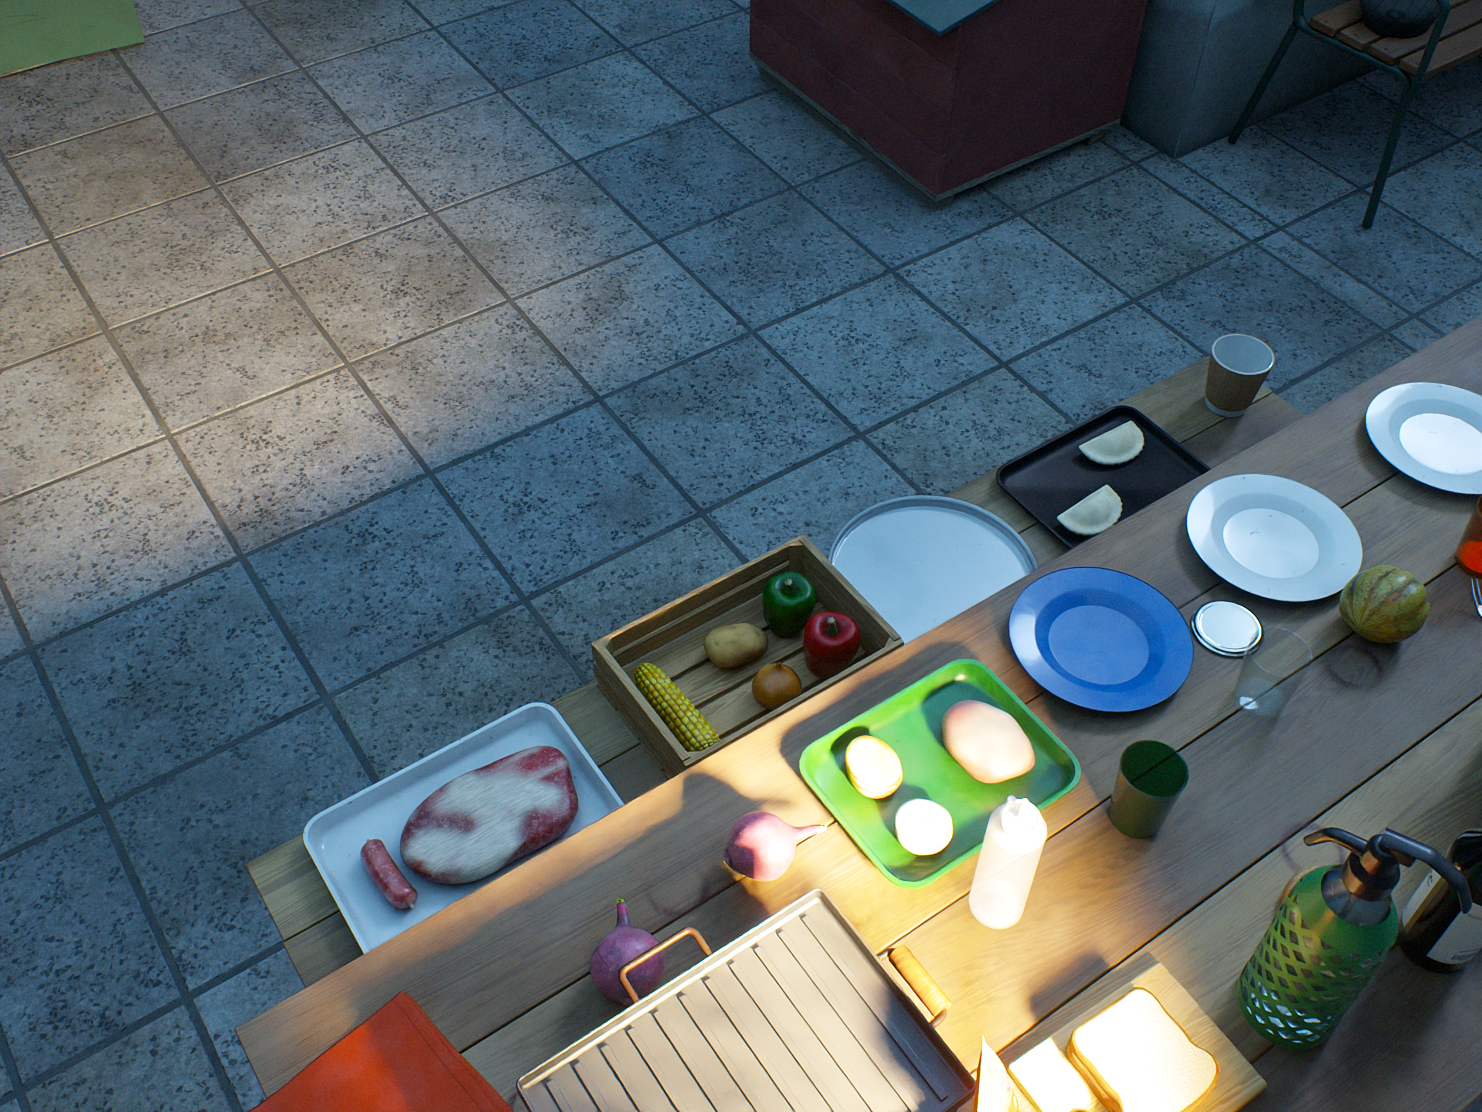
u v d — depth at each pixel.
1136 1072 1.363
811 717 1.695
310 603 2.741
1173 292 3.413
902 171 3.617
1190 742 1.684
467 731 2.553
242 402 3.106
